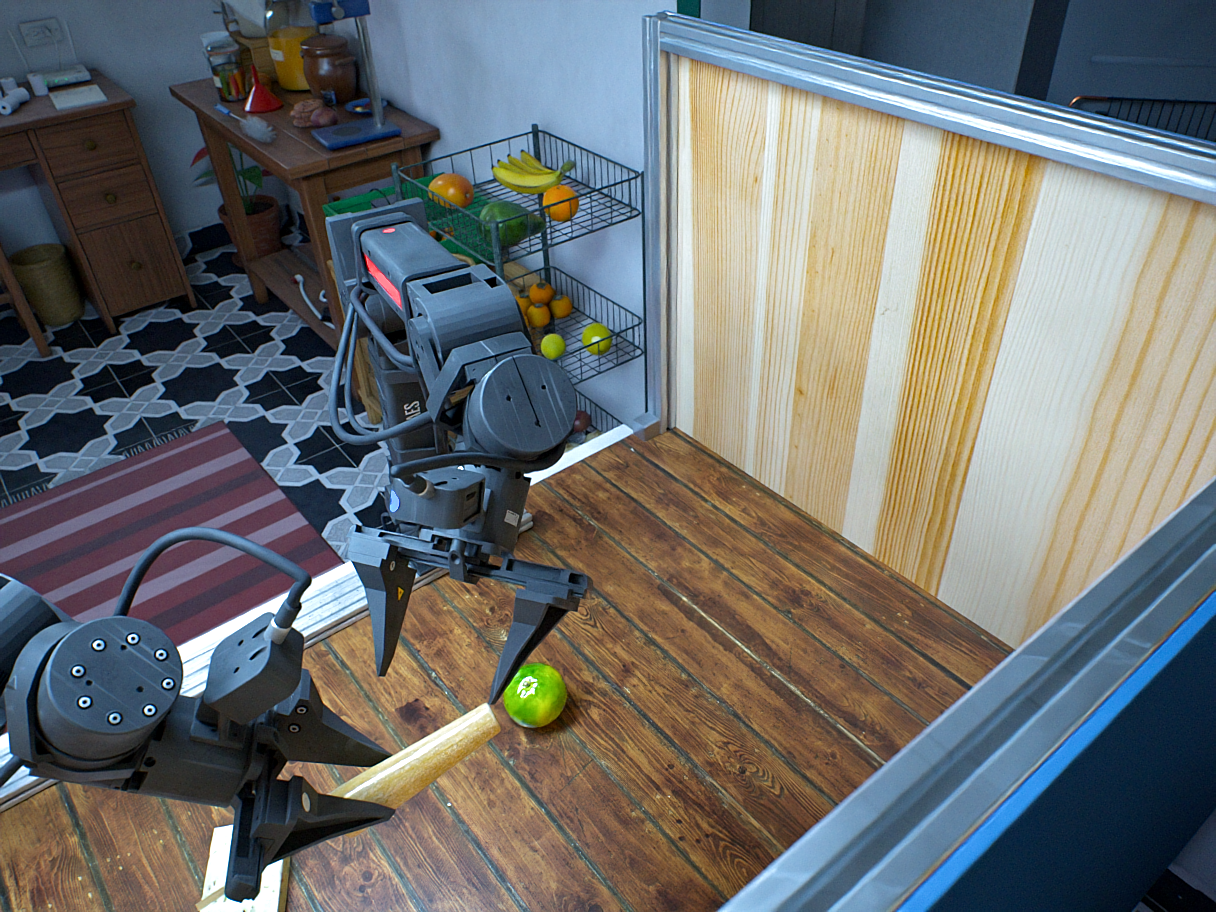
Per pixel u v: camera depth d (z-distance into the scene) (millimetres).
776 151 995
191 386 3054
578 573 619
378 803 596
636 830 867
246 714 511
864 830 265
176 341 3291
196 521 2508
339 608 1076
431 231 2358
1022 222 807
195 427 2868
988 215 830
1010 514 948
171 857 863
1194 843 1514
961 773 285
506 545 628
